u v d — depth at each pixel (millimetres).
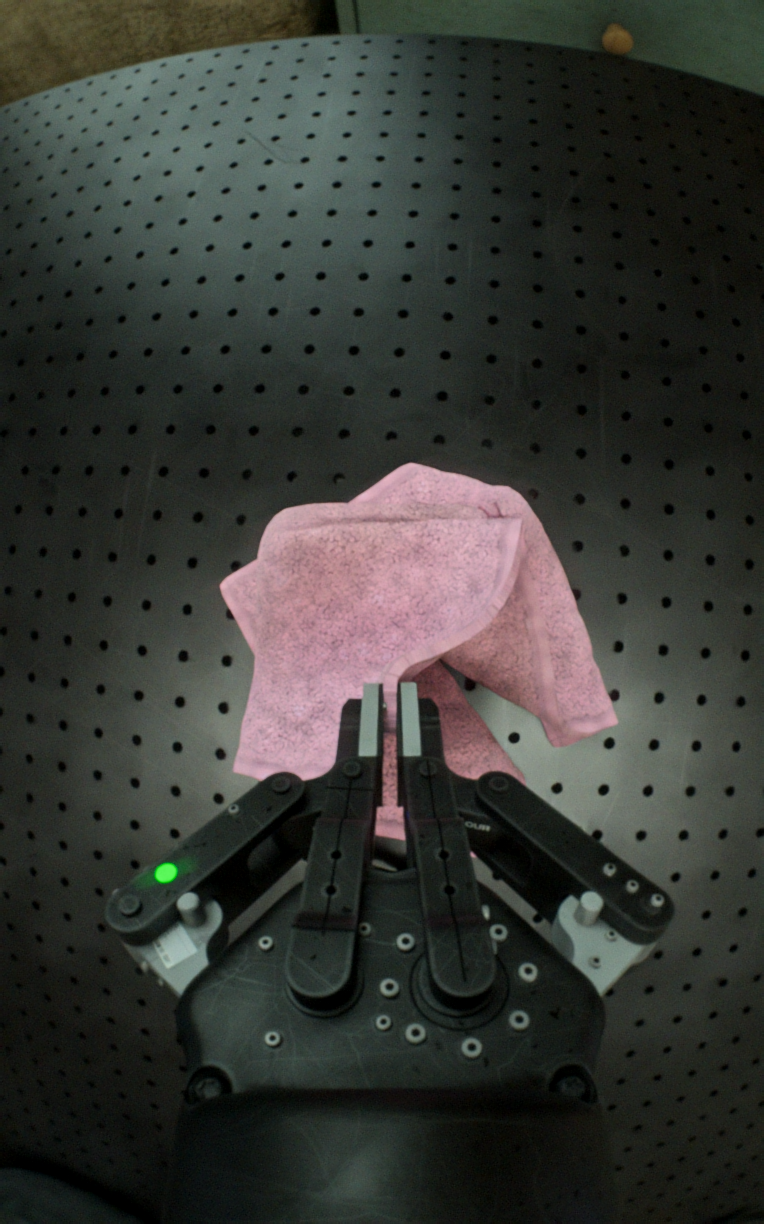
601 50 396
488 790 132
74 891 268
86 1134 256
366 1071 73
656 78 284
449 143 286
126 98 306
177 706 272
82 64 408
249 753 241
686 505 264
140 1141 254
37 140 309
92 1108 257
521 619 235
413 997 86
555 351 273
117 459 282
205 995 84
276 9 374
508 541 222
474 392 274
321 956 86
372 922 100
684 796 254
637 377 270
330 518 251
